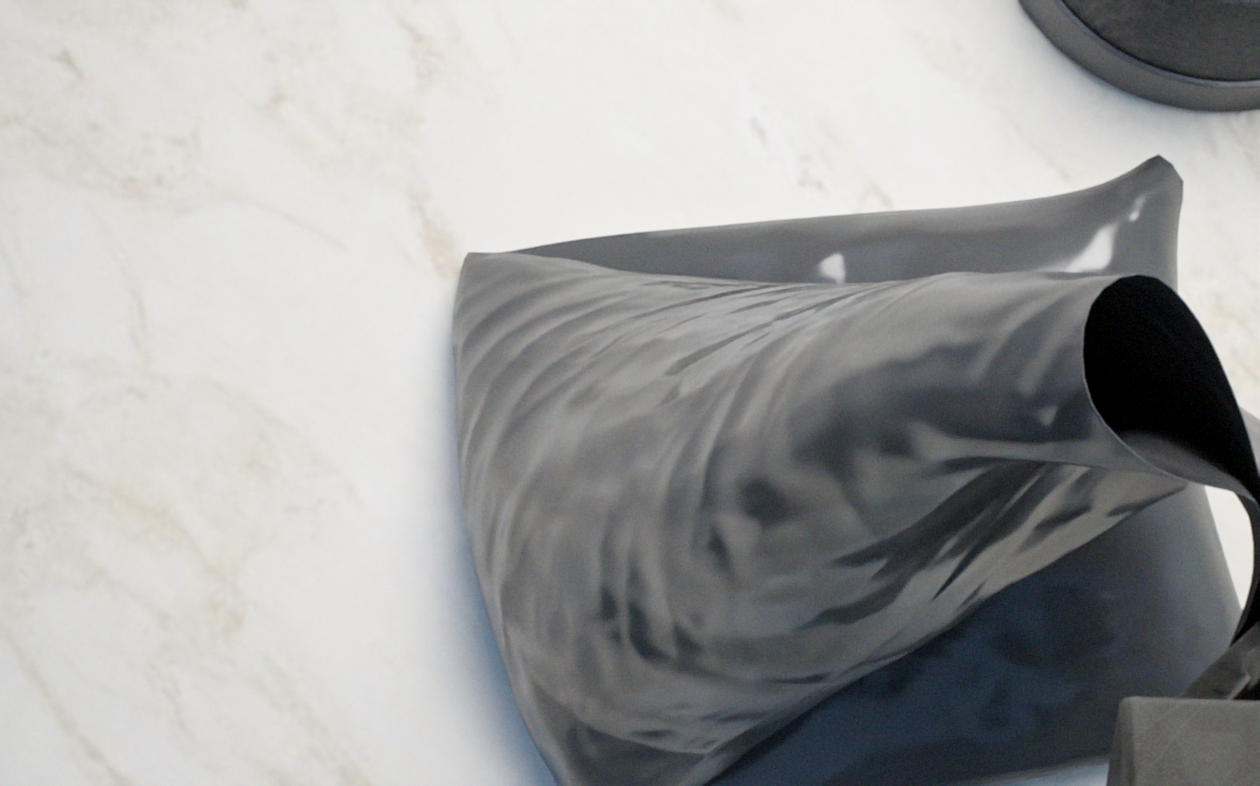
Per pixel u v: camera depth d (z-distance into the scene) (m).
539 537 0.604
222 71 0.672
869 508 0.526
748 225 0.658
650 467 0.565
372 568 0.669
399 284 0.671
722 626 0.576
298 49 0.672
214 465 0.669
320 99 0.672
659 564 0.570
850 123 0.672
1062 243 0.638
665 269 0.657
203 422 0.670
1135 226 0.639
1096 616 0.641
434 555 0.669
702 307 0.602
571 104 0.672
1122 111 0.672
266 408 0.670
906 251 0.646
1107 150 0.672
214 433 0.669
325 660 0.668
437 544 0.669
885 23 0.672
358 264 0.671
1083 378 0.466
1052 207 0.646
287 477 0.669
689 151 0.672
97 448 0.669
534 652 0.622
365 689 0.668
